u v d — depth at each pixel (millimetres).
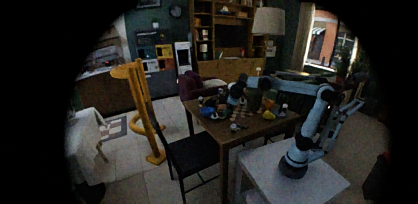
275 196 690
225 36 3557
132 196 1336
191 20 2938
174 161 936
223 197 1214
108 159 1728
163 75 3107
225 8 3128
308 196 686
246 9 3487
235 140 889
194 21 2872
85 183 1386
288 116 1148
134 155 1808
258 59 4159
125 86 2519
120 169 1606
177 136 2165
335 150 1955
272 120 1088
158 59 2880
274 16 1281
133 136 2147
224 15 3112
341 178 771
